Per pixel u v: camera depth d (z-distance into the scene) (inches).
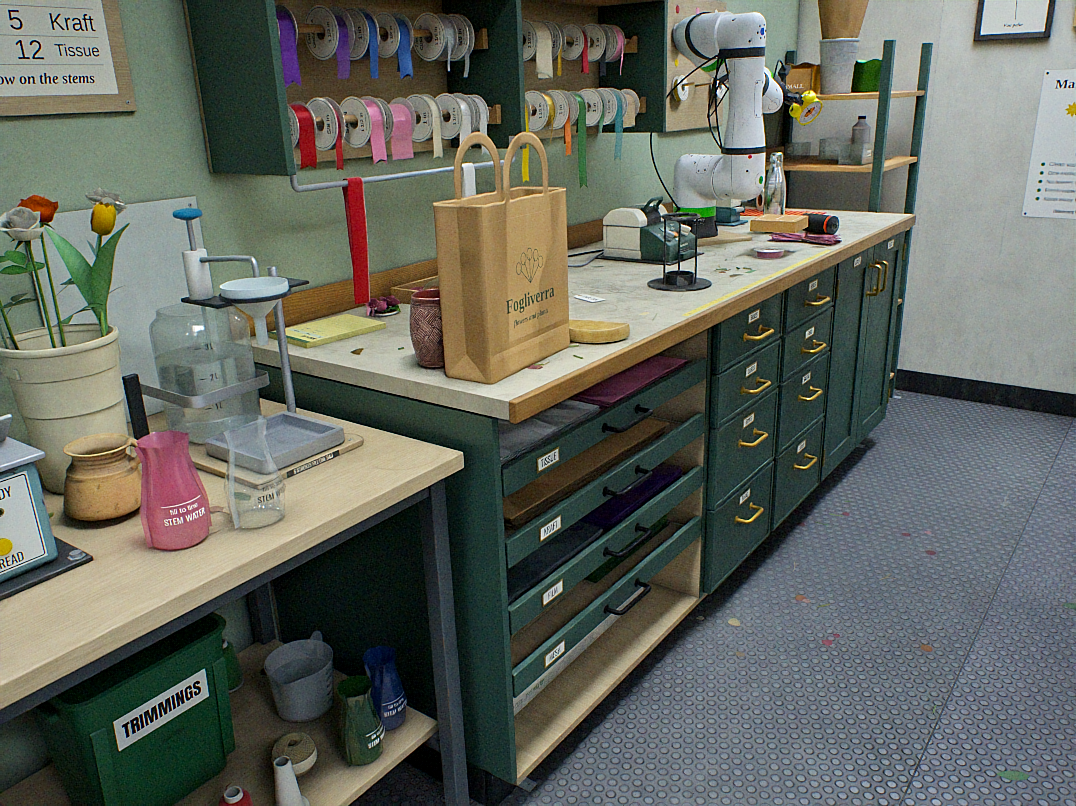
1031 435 139.63
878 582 100.33
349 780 62.19
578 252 106.49
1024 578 100.08
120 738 55.32
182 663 57.83
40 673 37.86
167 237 66.06
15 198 57.34
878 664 86.26
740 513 94.46
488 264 56.62
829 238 105.27
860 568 103.34
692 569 90.69
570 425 68.29
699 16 102.19
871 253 116.42
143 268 64.97
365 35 70.01
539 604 66.02
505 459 62.21
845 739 76.59
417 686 71.14
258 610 76.89
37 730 64.90
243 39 61.24
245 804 55.69
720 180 105.09
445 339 60.04
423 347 62.15
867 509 117.48
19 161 57.14
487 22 81.53
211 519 50.34
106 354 52.90
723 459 88.01
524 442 64.50
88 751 54.18
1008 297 147.02
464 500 61.20
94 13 58.95
